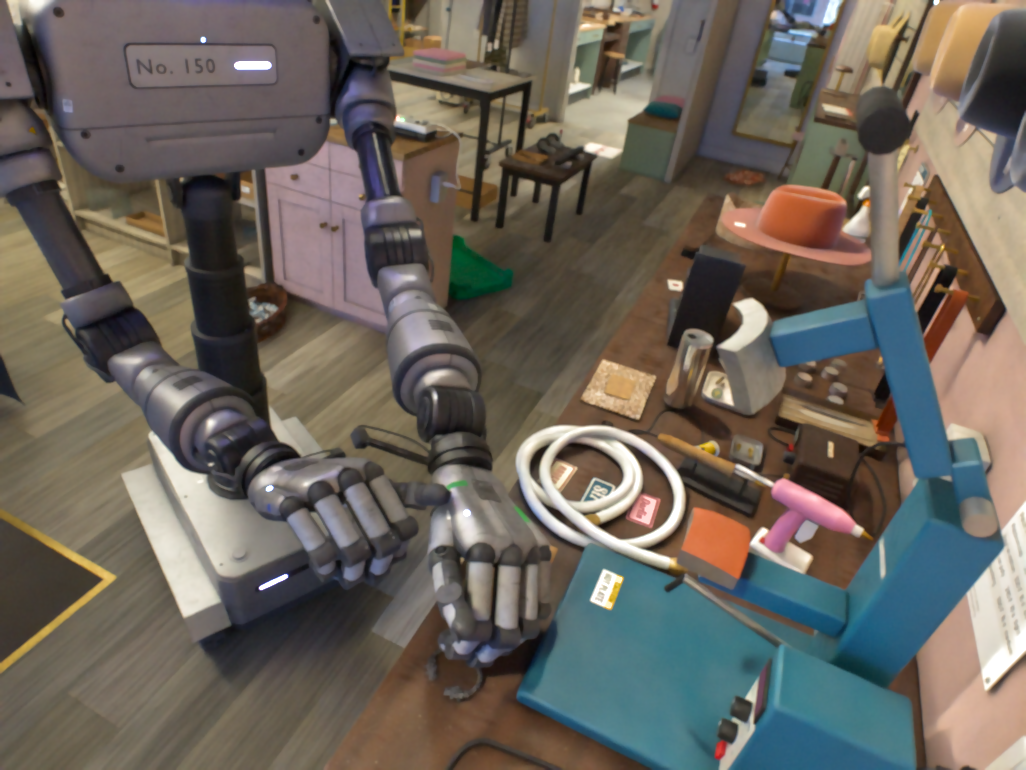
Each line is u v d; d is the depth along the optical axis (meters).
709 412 1.289
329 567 0.738
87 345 1.135
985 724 0.668
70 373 2.566
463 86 3.984
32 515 1.980
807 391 1.401
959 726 0.714
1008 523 0.753
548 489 1.005
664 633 0.821
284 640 1.752
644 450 1.134
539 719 0.738
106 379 1.172
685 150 5.937
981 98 1.063
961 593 0.548
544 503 1.024
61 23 1.004
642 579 0.888
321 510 0.740
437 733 0.711
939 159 1.653
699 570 0.656
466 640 0.696
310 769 1.494
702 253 1.358
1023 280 0.910
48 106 1.083
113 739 1.490
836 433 1.153
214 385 0.996
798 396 1.363
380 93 1.355
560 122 7.198
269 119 1.288
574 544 0.962
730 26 5.982
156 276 3.286
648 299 1.677
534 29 6.835
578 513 0.960
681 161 5.933
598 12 9.029
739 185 6.015
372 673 1.707
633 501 1.033
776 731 0.587
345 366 2.843
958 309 1.061
